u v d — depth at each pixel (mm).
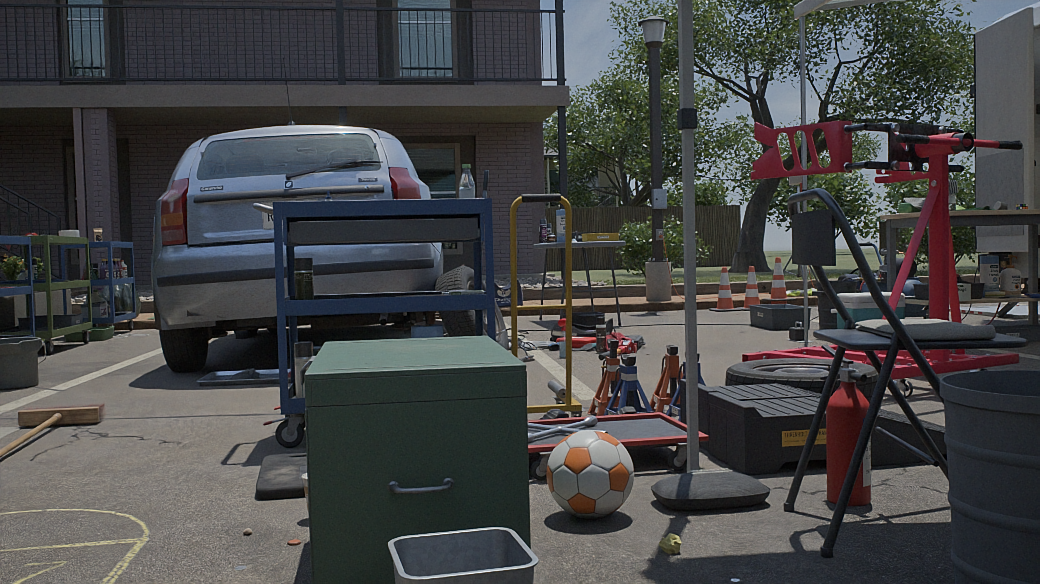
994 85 7223
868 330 2182
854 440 2325
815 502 2381
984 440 1502
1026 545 1464
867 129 4023
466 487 1688
